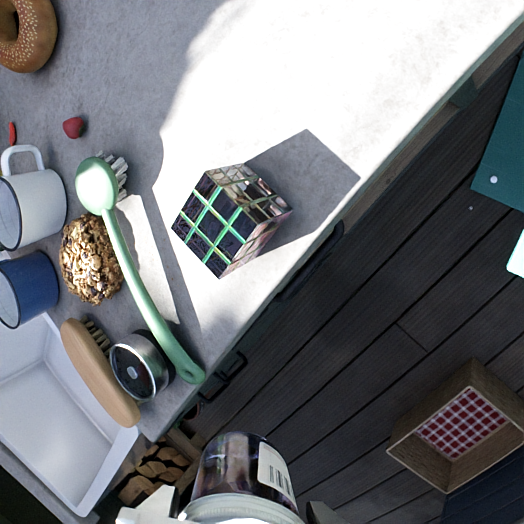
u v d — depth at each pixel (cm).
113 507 152.1
